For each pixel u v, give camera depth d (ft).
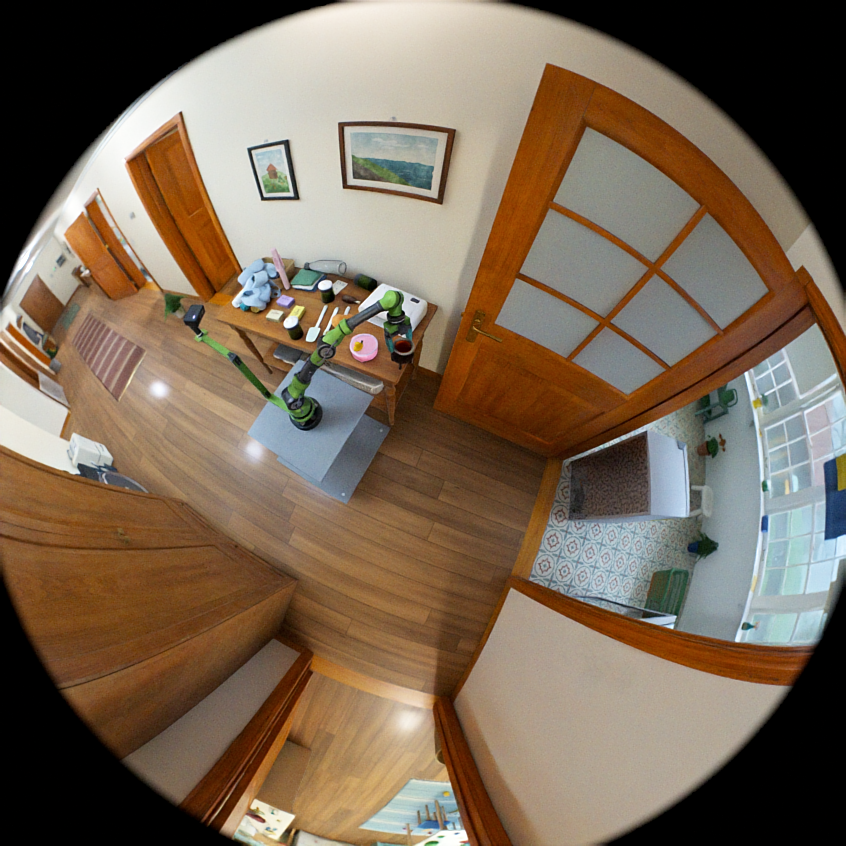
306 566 5.314
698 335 1.840
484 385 4.845
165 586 1.989
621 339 2.605
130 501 2.962
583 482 5.785
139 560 1.965
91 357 5.914
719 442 6.220
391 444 6.303
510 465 6.437
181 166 2.492
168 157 1.827
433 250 3.433
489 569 5.687
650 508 3.527
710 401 7.685
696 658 0.930
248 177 2.453
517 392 4.603
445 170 2.122
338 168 2.354
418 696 4.578
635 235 1.453
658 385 2.783
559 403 4.331
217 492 5.498
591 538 6.082
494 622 5.103
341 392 4.493
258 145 1.814
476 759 2.332
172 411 5.894
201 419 5.952
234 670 2.647
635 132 0.565
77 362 5.717
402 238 3.381
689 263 1.298
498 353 3.873
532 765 1.493
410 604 5.312
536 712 2.316
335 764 3.421
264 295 3.933
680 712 0.650
